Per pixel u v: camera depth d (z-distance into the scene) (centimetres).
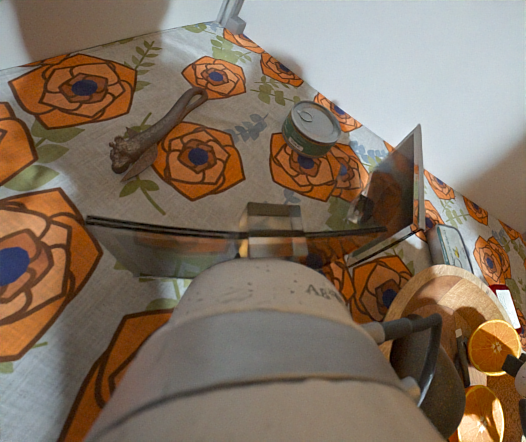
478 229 47.8
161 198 13.7
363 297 20.6
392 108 45.1
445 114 44.8
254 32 39.3
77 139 9.7
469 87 41.7
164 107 18.8
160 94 19.2
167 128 17.1
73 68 11.4
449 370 11.7
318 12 37.1
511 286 38.7
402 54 39.9
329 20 37.8
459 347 17.6
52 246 5.4
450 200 49.2
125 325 6.2
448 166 50.9
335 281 20.2
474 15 35.5
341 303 7.4
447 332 20.0
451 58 39.5
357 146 40.9
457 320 22.2
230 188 19.7
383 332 7.1
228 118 25.2
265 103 31.9
